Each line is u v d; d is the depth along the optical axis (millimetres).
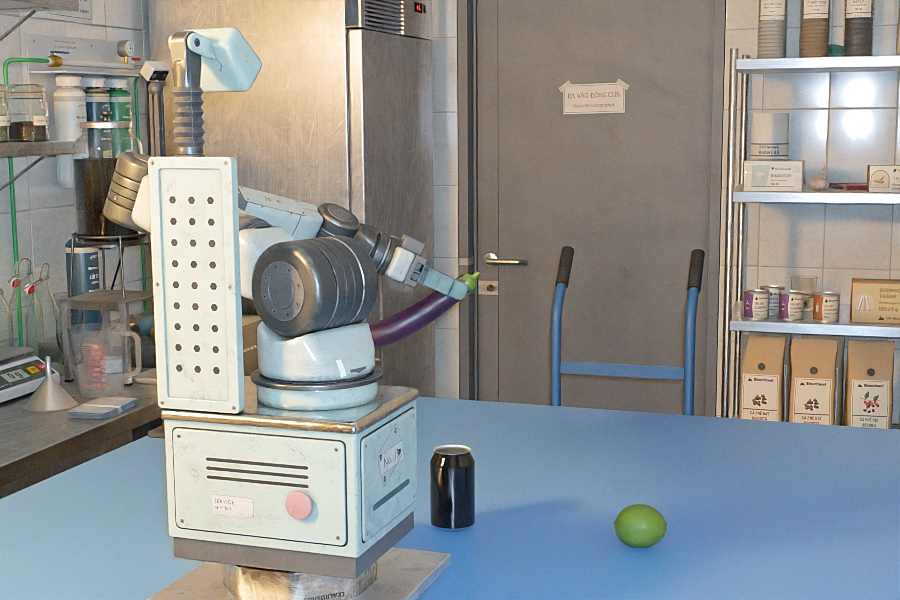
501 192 4444
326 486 1464
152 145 2346
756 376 3823
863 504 1966
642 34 4219
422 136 4210
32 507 1985
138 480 2128
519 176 4416
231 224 1455
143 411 2772
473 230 4476
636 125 4268
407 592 1571
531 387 4512
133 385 2997
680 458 2237
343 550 1472
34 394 2767
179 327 1500
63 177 3413
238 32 1475
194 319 1493
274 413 1490
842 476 2119
